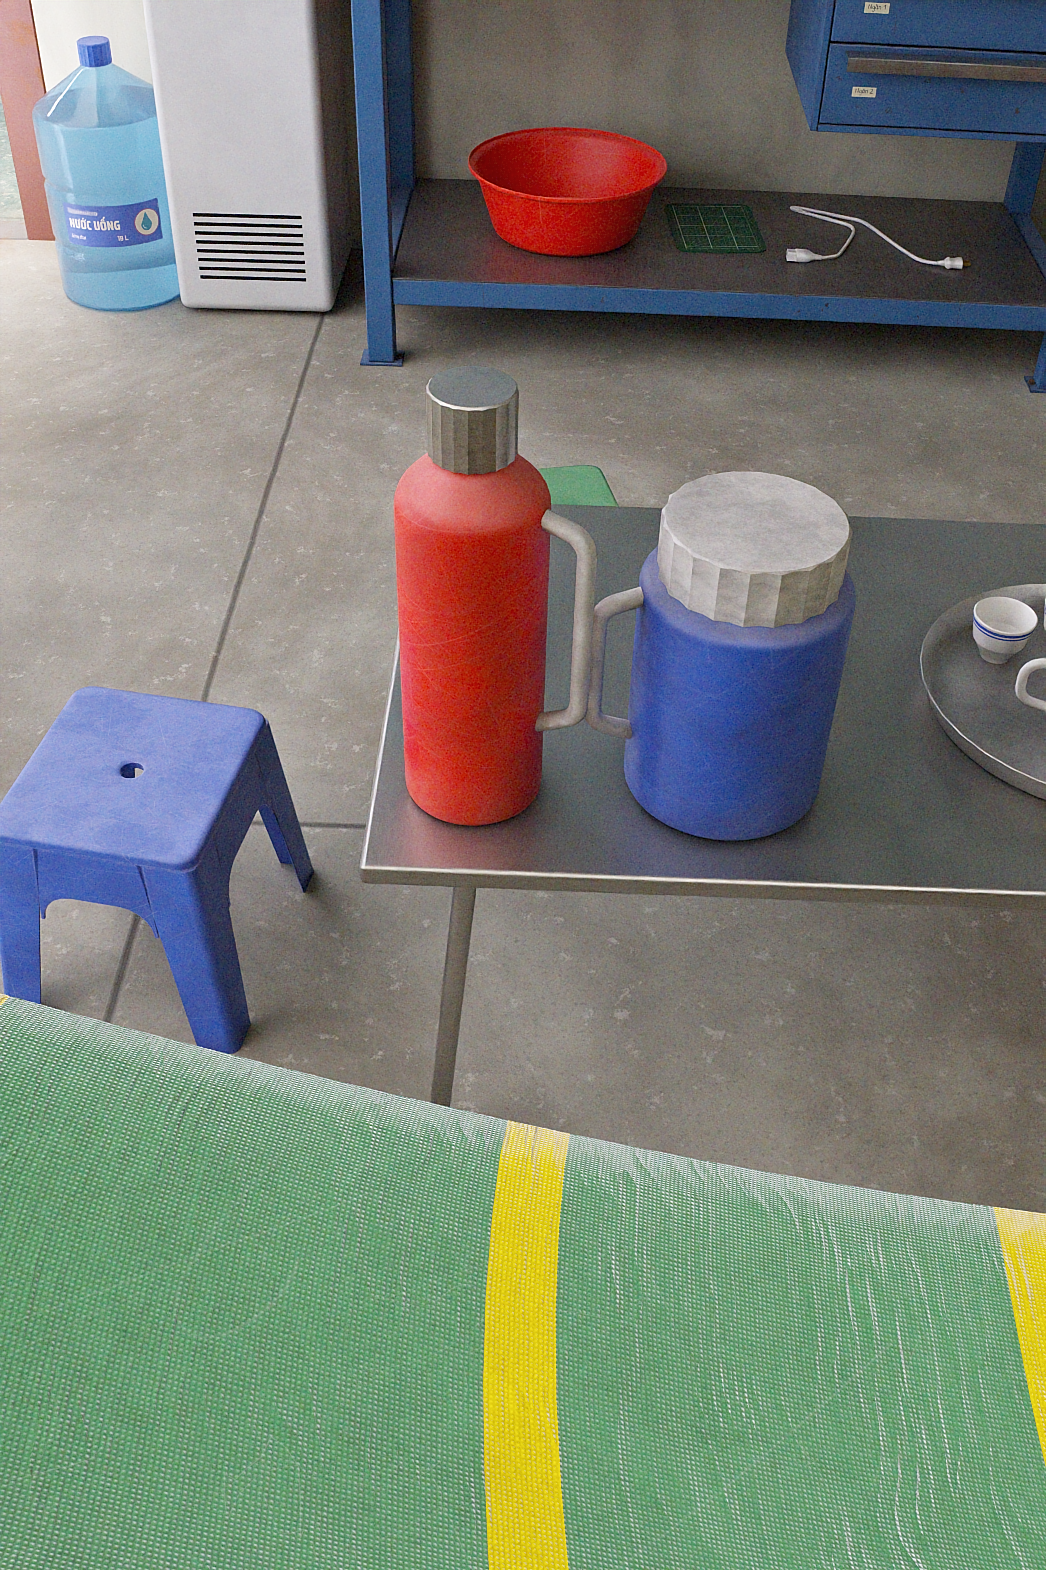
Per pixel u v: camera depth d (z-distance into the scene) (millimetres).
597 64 3006
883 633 1528
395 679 1453
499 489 1108
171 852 1526
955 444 2714
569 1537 421
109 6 2954
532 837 1298
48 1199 430
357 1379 433
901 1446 489
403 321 3021
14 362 2861
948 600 1574
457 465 1096
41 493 2519
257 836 1930
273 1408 414
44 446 2632
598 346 2960
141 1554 362
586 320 3044
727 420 2755
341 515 2488
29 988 1673
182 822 1560
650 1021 1724
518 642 1184
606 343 2970
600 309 2798
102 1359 402
